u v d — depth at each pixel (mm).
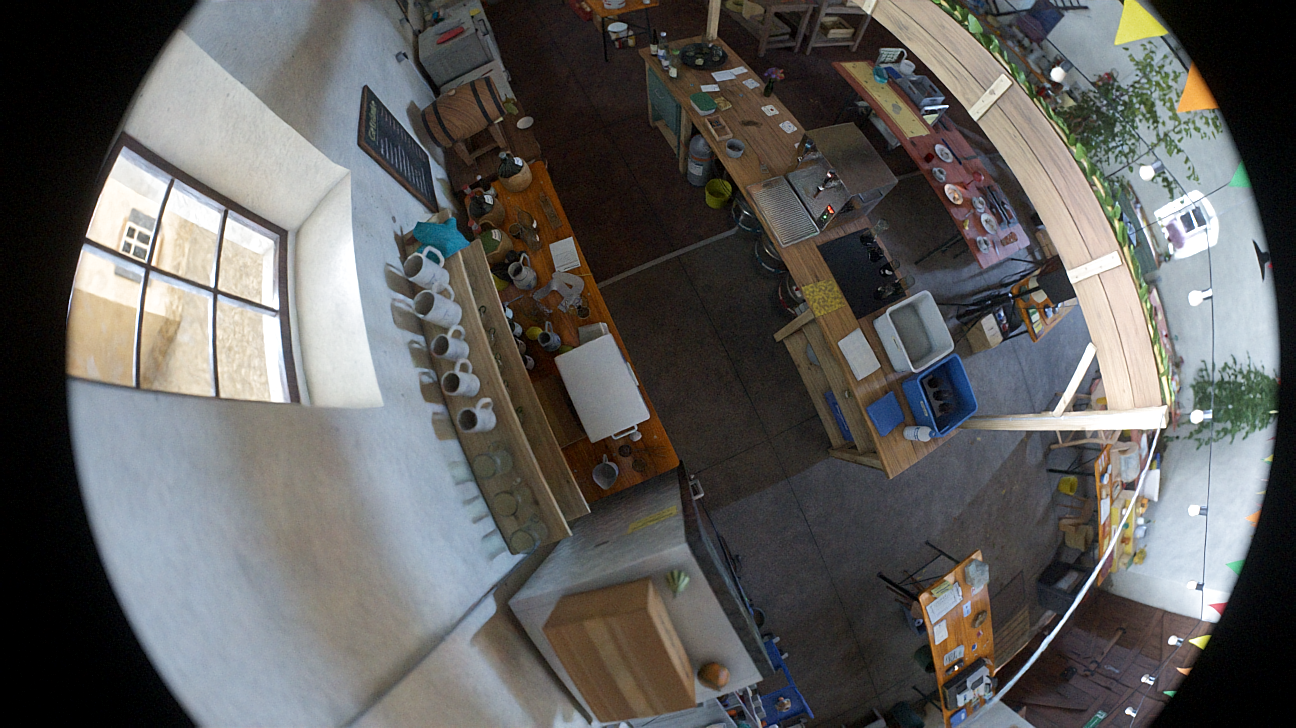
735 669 937
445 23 2035
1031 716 1372
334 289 959
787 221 2033
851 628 2625
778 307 2904
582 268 2200
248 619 227
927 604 1934
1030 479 2780
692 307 2965
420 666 532
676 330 2942
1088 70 1954
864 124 3243
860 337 1964
